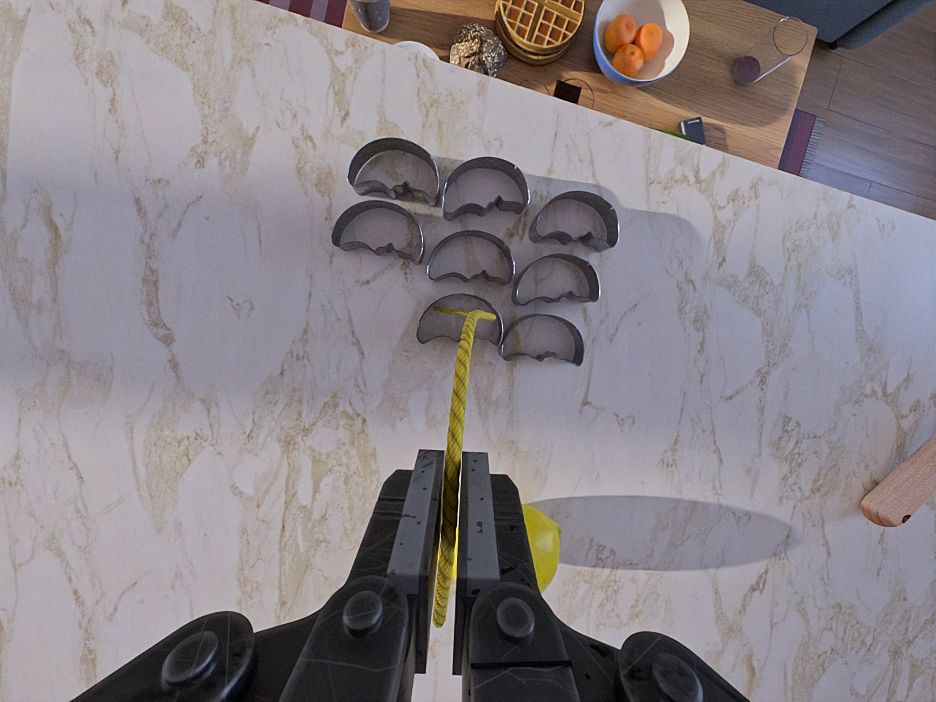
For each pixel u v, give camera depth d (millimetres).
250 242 281
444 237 293
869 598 355
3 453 279
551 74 709
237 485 296
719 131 746
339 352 294
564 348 309
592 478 321
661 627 339
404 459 305
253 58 271
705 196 308
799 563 345
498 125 290
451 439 83
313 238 285
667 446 324
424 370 301
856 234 323
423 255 290
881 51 1233
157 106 268
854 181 1263
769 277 319
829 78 1226
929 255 330
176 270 279
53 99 263
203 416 289
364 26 660
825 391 333
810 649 354
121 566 293
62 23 259
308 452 298
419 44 667
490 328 302
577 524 323
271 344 289
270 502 299
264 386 291
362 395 298
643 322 313
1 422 277
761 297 320
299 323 289
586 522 324
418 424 304
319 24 273
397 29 679
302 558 305
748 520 337
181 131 271
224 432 291
